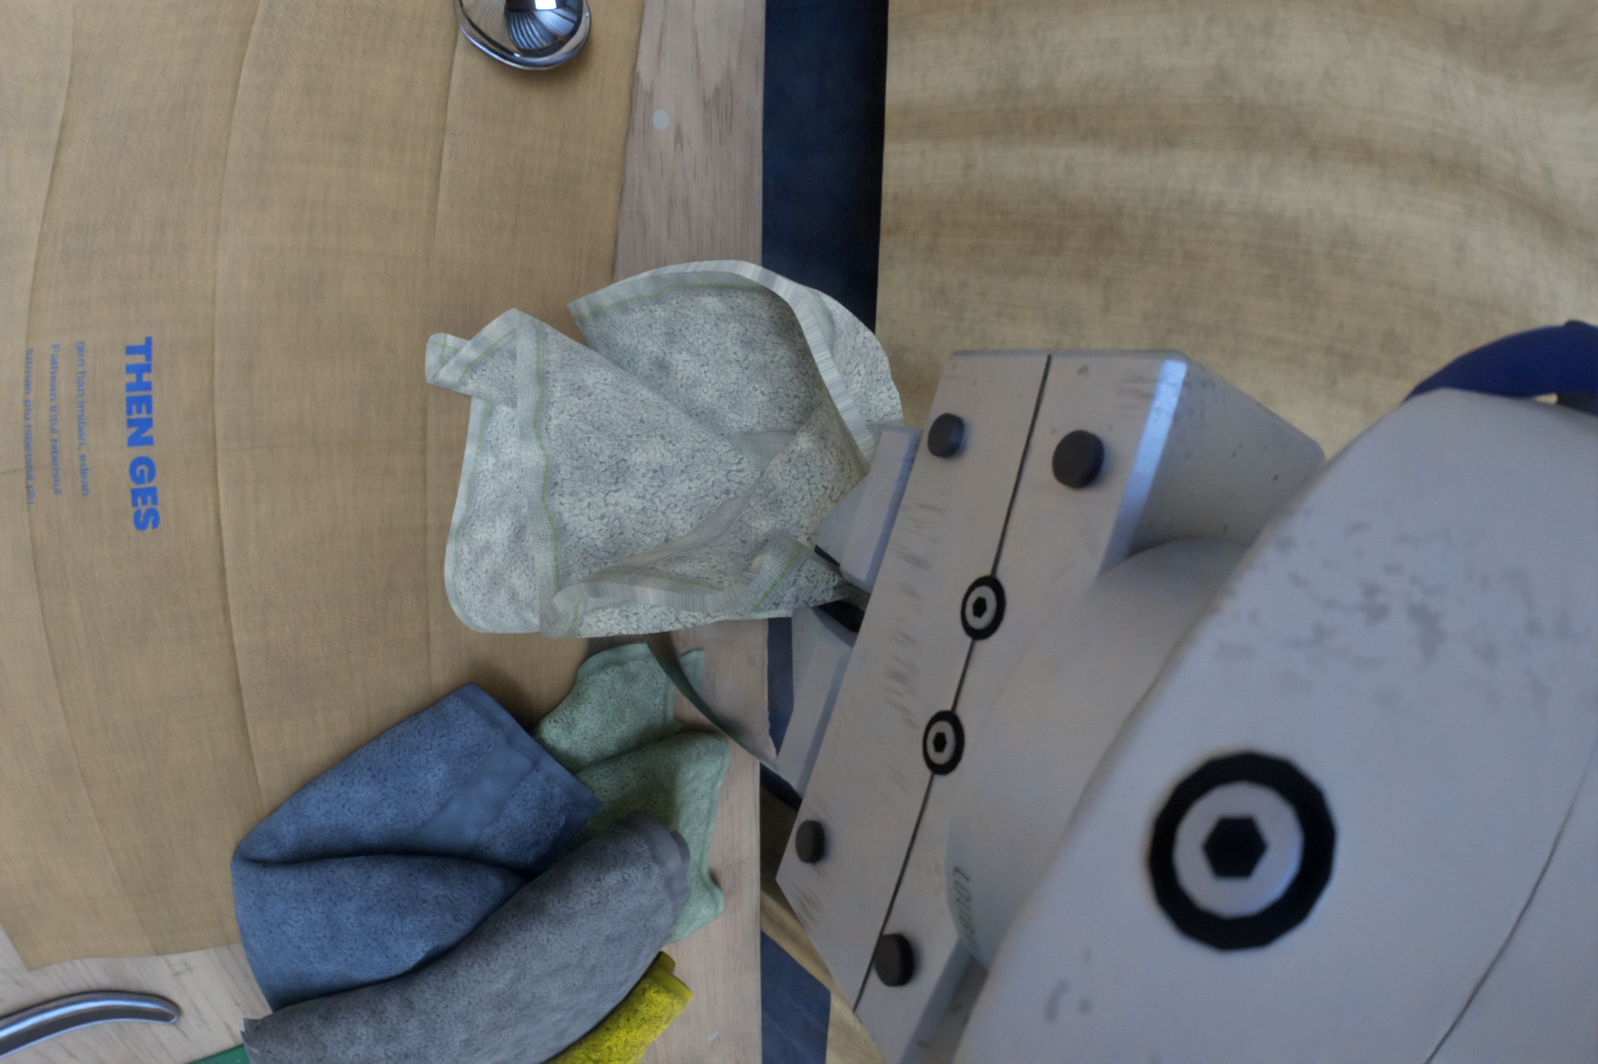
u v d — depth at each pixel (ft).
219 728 0.746
